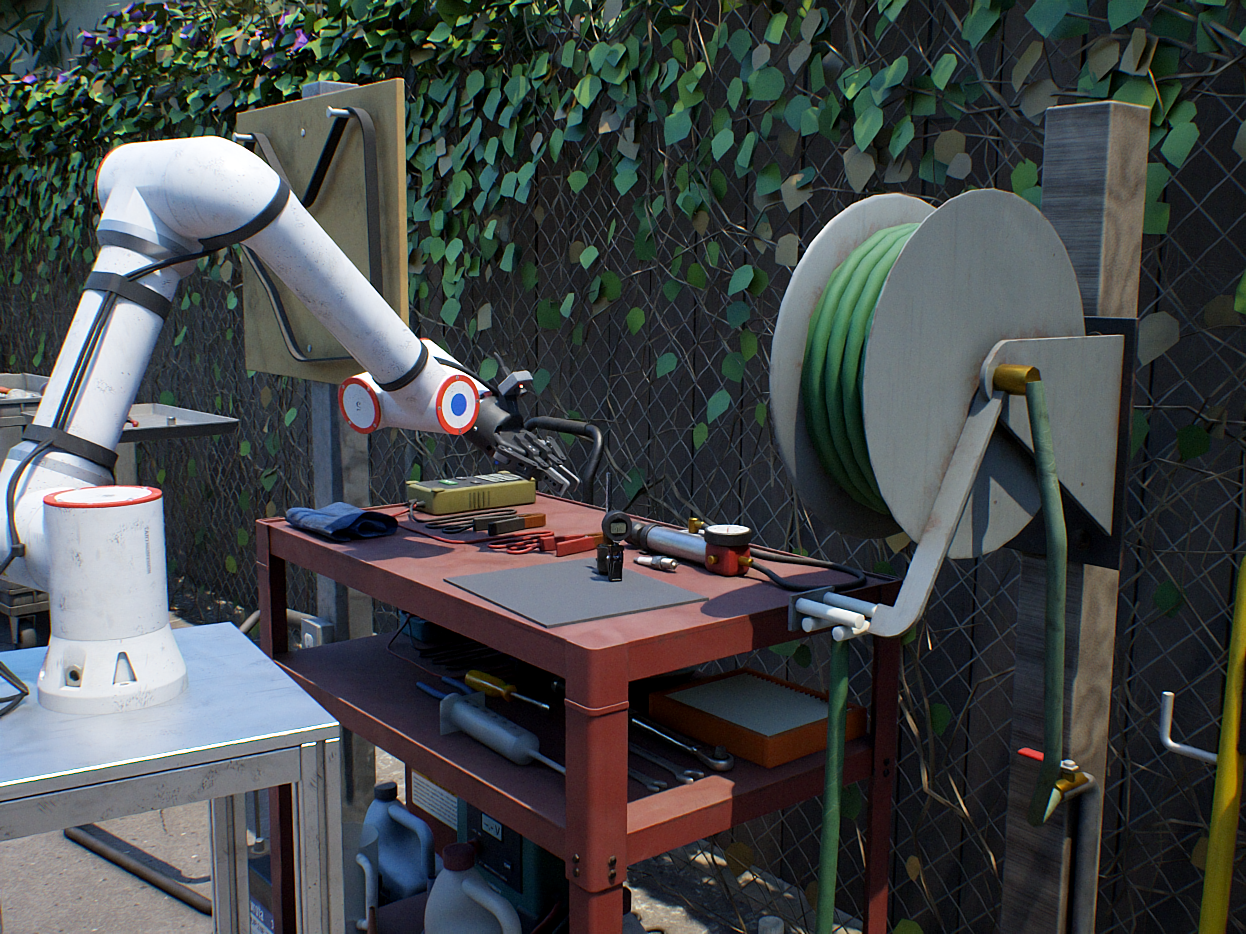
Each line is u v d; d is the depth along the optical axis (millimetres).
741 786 1518
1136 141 1542
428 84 3095
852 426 1321
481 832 2184
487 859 2177
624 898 1620
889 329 1264
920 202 1461
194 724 1272
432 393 1656
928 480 1334
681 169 2350
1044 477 1319
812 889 2246
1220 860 1408
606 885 1369
